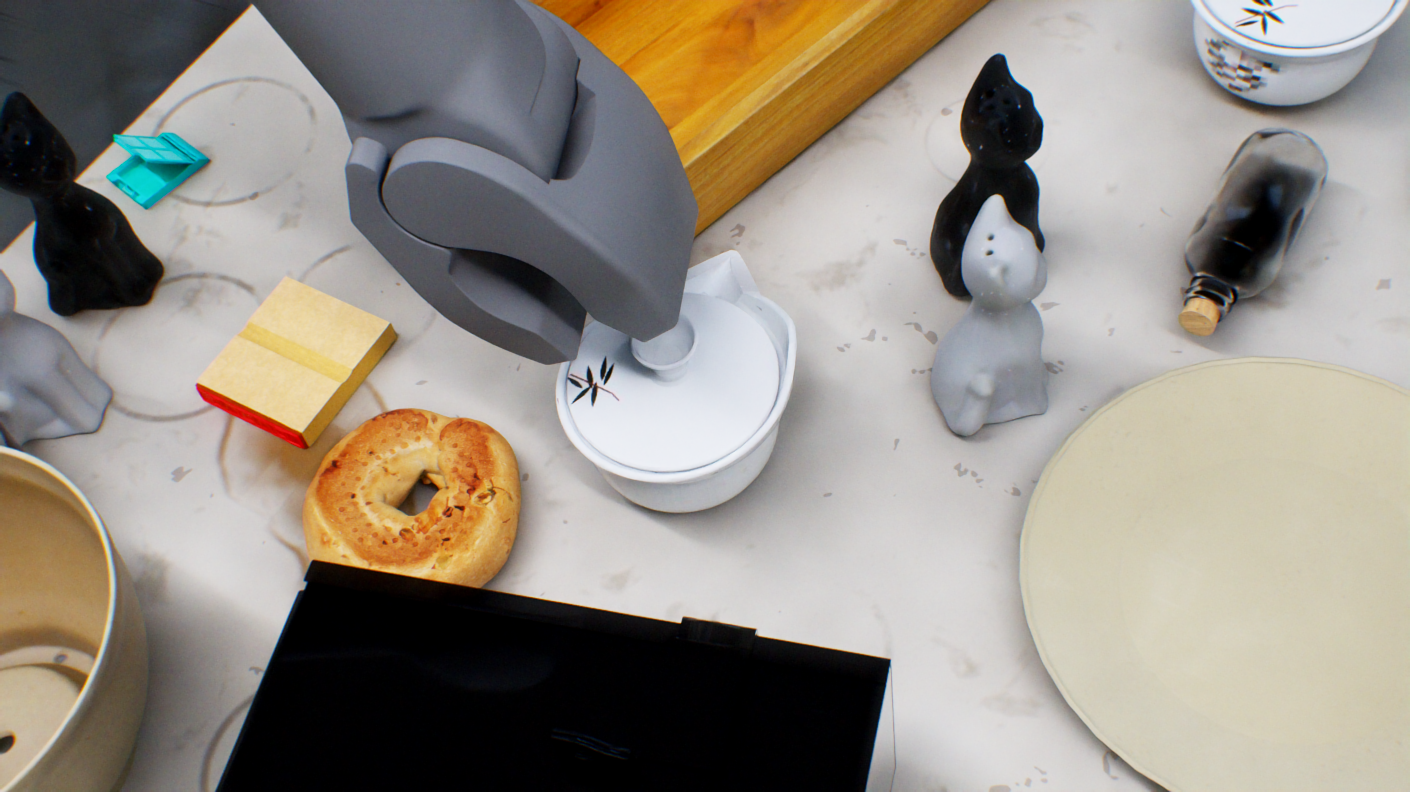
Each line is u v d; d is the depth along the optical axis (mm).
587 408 672
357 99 542
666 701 557
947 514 697
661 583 693
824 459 717
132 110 976
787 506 707
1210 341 730
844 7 849
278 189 835
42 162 722
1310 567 663
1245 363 700
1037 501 674
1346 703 631
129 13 1022
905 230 781
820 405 733
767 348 680
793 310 762
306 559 715
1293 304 737
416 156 549
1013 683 653
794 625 676
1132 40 832
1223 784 607
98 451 758
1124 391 697
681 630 572
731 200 790
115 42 1009
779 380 677
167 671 693
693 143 753
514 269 626
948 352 695
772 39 842
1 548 676
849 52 787
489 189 553
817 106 795
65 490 624
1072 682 632
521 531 713
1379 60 808
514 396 752
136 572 721
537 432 740
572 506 717
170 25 1013
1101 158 793
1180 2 843
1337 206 763
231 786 558
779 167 802
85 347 792
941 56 839
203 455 751
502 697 566
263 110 866
